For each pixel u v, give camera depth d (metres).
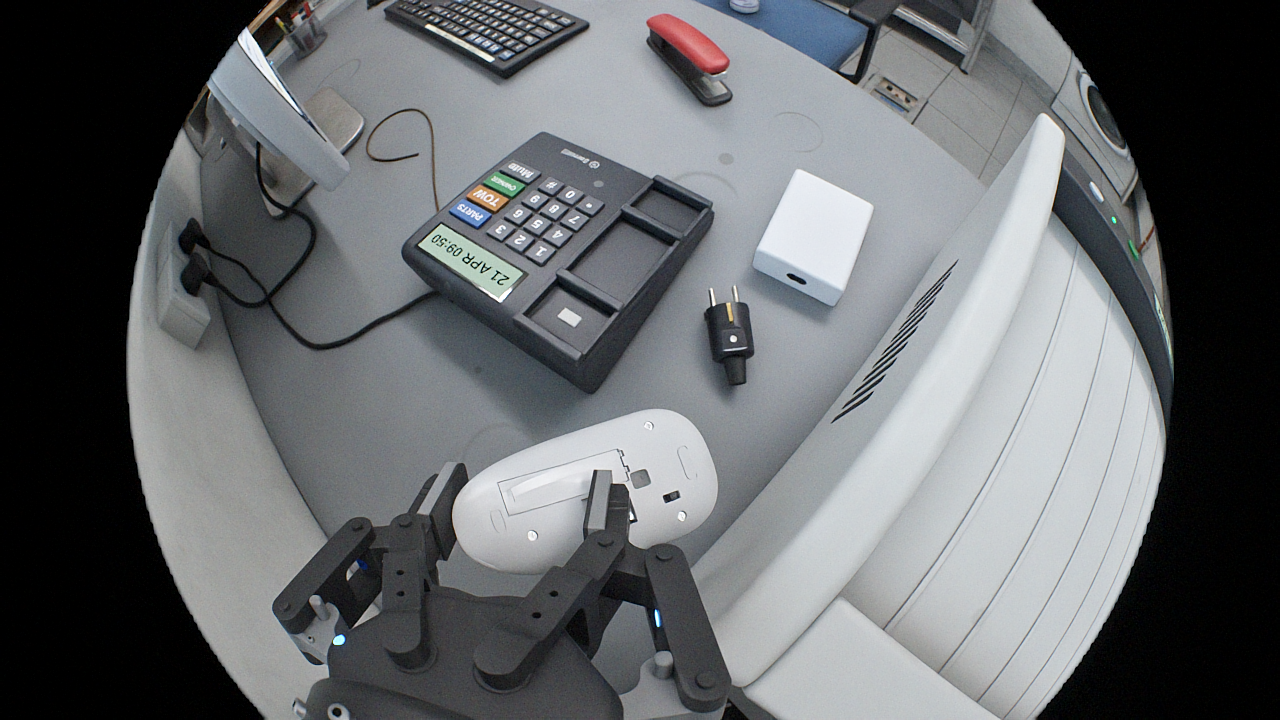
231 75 0.186
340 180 0.393
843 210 0.418
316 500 0.403
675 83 0.515
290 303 0.466
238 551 0.243
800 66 0.520
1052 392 0.205
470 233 0.402
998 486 0.195
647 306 0.411
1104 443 0.193
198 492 0.234
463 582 0.380
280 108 0.273
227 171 0.564
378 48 0.596
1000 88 1.465
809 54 0.881
